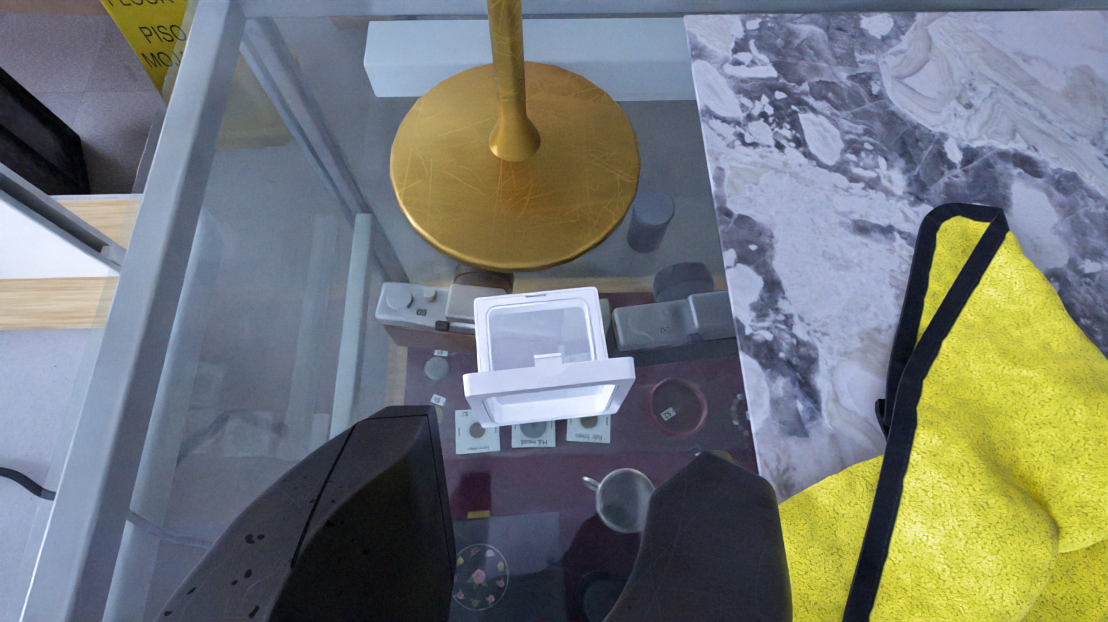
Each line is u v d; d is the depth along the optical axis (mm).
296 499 104
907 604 190
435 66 328
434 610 144
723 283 739
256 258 1329
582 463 645
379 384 1217
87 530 211
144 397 241
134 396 235
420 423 133
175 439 475
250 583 86
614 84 346
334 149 465
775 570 92
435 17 1635
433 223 248
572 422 660
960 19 307
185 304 490
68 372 462
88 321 462
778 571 92
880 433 220
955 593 187
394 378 684
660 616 81
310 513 100
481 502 627
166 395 461
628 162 262
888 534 199
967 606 185
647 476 640
